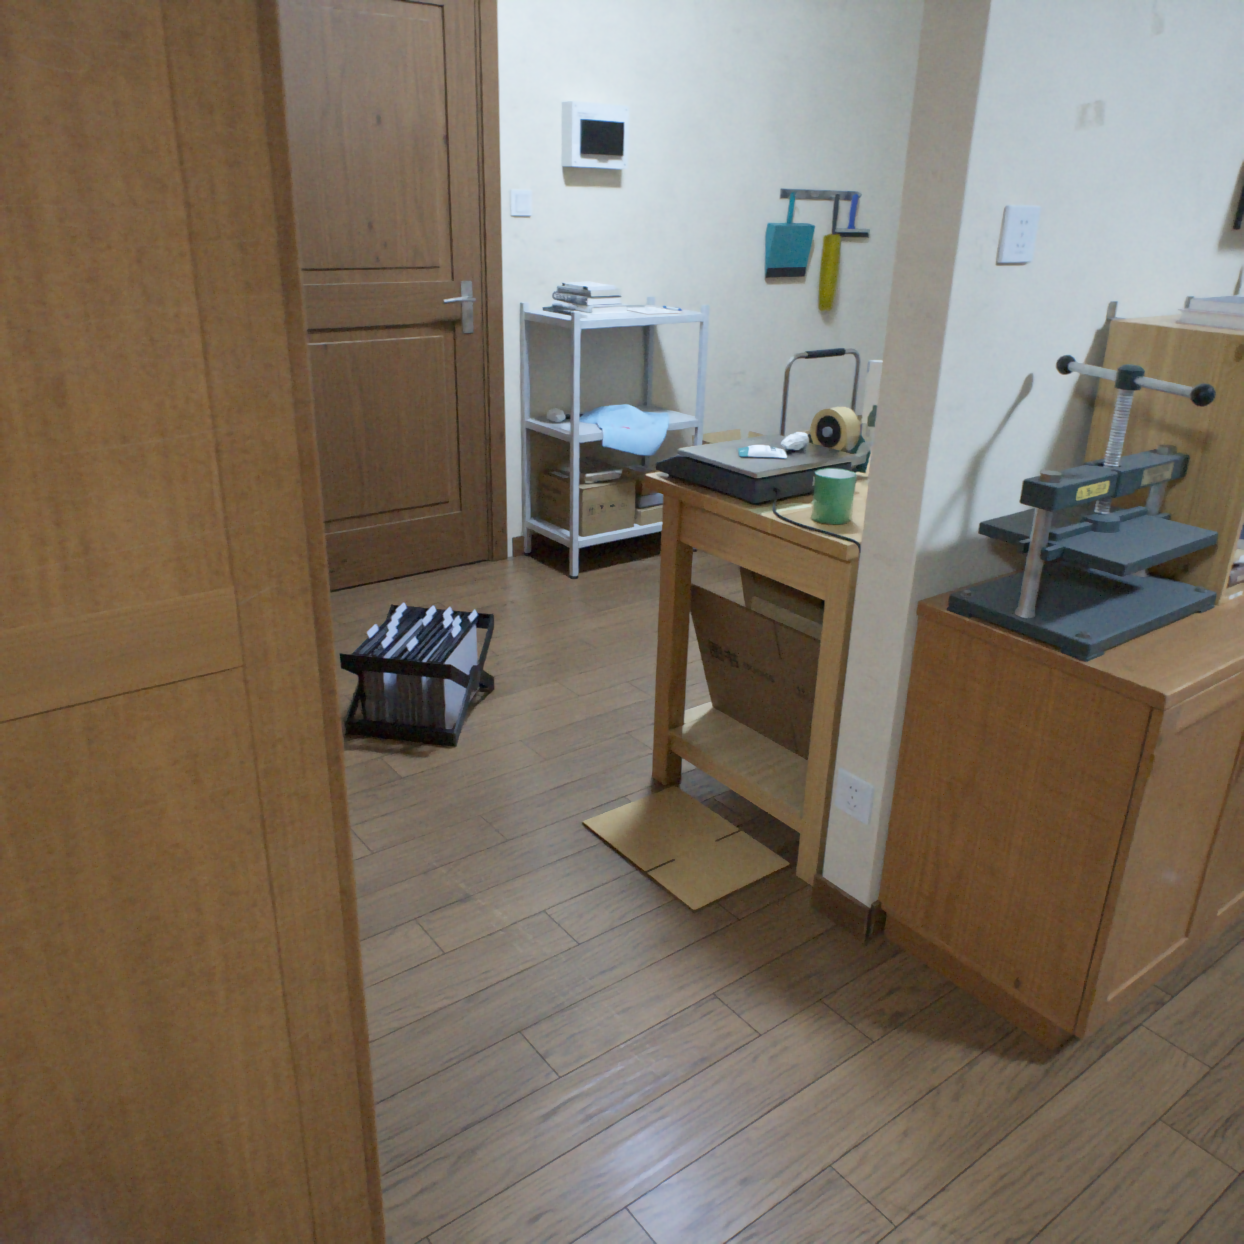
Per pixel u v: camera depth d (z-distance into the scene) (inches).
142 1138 37.90
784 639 88.36
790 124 172.16
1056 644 64.39
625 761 106.97
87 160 27.36
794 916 84.66
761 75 165.49
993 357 68.62
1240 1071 70.74
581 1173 61.95
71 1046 35.06
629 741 110.89
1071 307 72.26
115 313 28.89
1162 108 71.30
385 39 129.47
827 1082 68.86
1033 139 64.02
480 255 146.37
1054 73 63.24
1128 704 61.58
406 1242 57.60
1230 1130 66.18
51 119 26.61
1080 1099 68.14
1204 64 72.69
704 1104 66.91
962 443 69.57
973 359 67.38
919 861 77.38
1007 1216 60.12
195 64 28.09
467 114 138.60
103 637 31.38
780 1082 68.75
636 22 149.31
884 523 71.84
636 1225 58.93
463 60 135.99
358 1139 44.32
